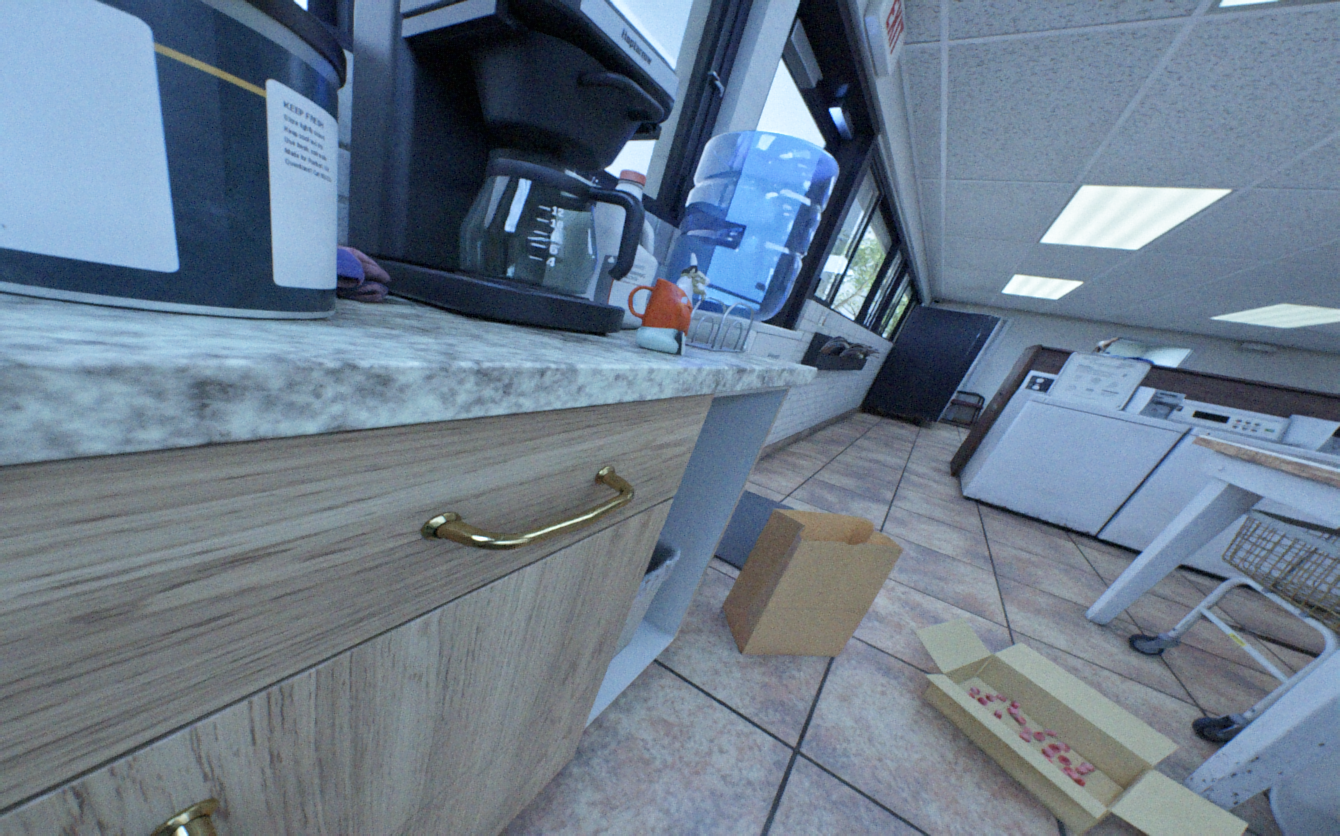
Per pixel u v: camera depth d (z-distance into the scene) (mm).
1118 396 2635
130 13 129
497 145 453
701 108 954
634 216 410
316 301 209
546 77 341
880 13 1205
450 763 356
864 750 853
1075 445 2379
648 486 409
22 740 131
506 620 320
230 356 127
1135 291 3999
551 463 274
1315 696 795
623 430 324
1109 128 1708
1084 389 2709
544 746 528
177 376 116
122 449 115
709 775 747
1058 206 2505
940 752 883
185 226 156
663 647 897
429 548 226
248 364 127
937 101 1759
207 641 160
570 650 448
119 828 167
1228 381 2490
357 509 183
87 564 124
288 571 172
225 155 156
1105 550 2296
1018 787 841
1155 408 2406
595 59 354
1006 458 2548
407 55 368
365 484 180
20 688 125
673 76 392
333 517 176
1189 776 949
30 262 142
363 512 186
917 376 5399
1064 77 1481
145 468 124
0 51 121
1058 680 1032
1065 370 2759
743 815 696
